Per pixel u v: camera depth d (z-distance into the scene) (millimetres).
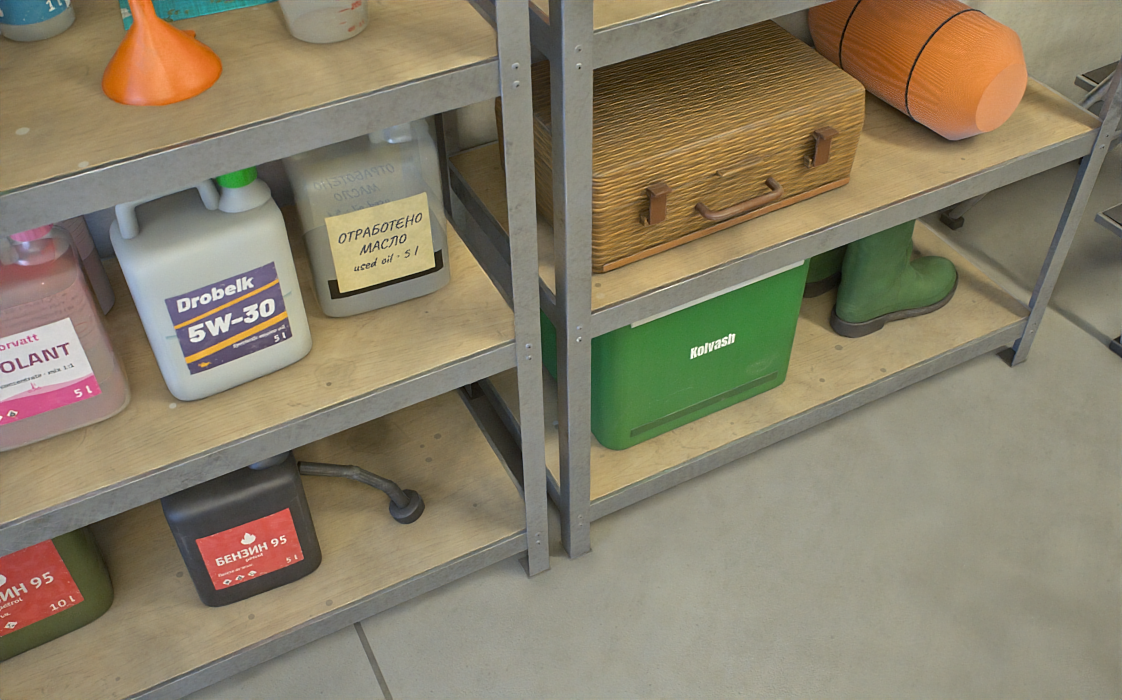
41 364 1273
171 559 1722
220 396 1397
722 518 1900
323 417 1380
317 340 1468
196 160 1081
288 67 1167
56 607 1577
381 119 1149
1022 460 1977
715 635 1737
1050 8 2278
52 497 1286
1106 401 2075
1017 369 2141
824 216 1635
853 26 1780
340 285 1452
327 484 1823
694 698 1661
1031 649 1707
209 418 1370
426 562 1707
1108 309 2258
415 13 1247
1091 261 2368
